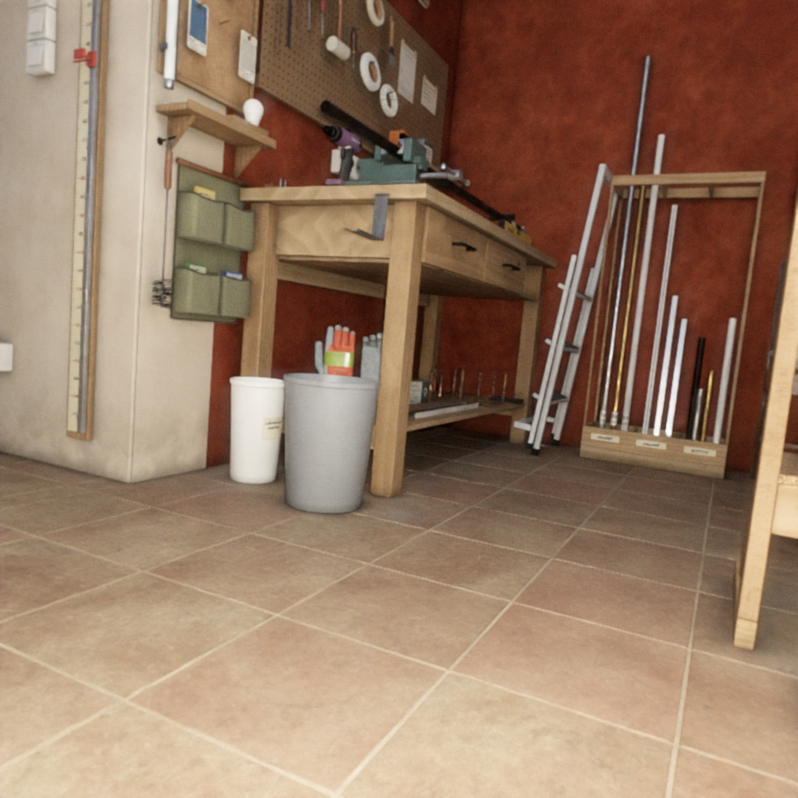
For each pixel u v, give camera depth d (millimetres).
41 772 671
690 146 2925
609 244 3100
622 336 3021
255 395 1896
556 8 3150
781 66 2756
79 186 1809
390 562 1374
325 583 1231
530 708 868
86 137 1787
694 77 2903
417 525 1658
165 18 1725
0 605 1029
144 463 1860
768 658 1077
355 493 1725
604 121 3081
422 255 1890
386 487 1912
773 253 2806
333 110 1550
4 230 1995
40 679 837
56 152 1873
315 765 718
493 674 948
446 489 2079
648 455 2807
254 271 2082
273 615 1079
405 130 2936
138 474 1846
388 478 1908
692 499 2247
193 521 1533
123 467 1821
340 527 1585
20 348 1991
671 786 737
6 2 1934
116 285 1795
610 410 3139
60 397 1922
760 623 1220
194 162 1888
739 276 2867
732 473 2845
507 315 3338
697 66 2896
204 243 1954
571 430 3226
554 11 3155
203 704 813
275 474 1992
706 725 864
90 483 1785
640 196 2974
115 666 882
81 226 1814
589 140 3115
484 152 3346
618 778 741
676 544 1689
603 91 3075
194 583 1178
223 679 873
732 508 2162
